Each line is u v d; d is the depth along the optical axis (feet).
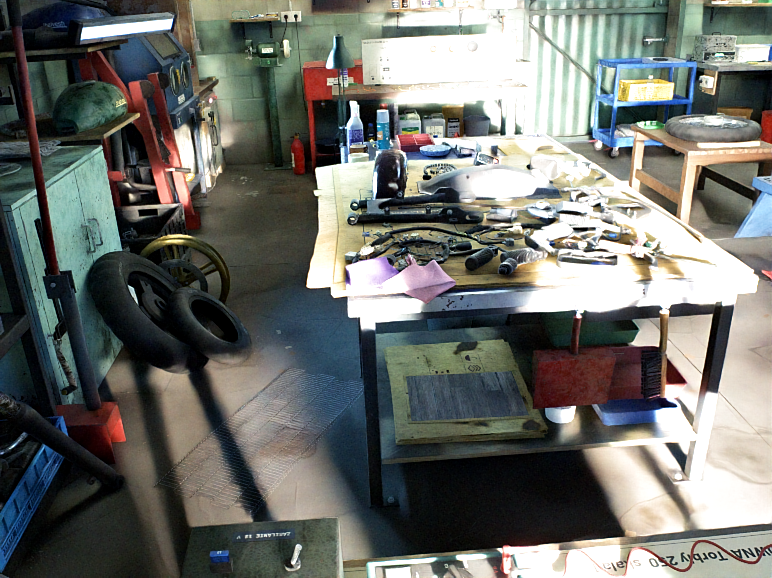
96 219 9.030
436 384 7.750
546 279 6.029
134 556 6.371
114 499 7.123
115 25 9.842
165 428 8.294
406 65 15.385
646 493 6.920
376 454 6.634
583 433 6.930
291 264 13.203
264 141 20.989
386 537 6.507
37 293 7.405
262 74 20.195
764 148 13.819
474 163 9.145
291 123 20.824
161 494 7.178
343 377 9.264
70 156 9.014
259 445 7.921
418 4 19.704
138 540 6.564
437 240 7.062
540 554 2.815
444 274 6.054
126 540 6.567
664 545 2.828
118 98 10.979
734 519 6.517
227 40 19.743
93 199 9.249
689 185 14.120
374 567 2.626
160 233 10.975
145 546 6.488
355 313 5.888
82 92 10.527
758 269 12.167
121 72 13.807
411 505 6.905
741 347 9.598
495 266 6.352
